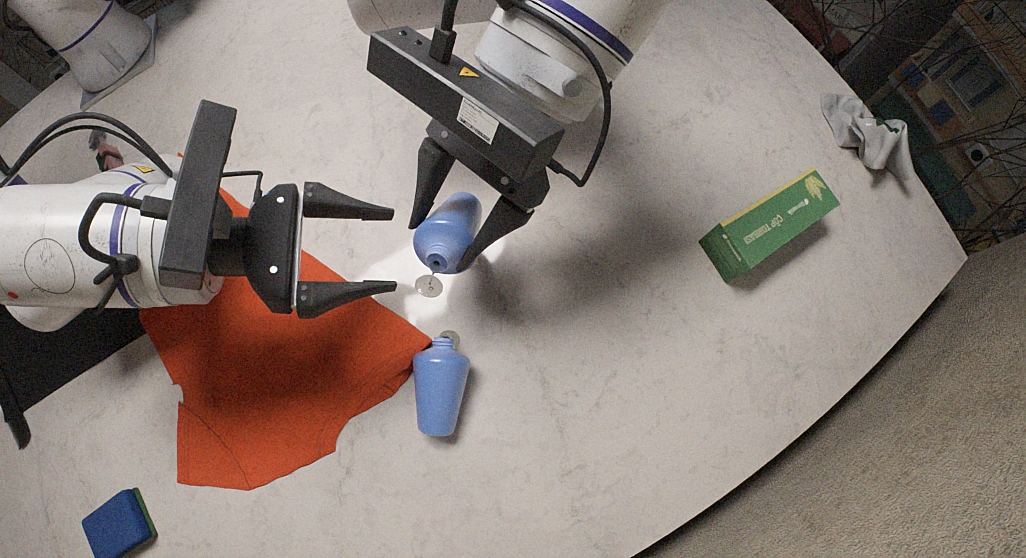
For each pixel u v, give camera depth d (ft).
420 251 1.146
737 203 1.637
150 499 1.204
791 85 1.887
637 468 1.314
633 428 1.357
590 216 1.600
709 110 1.794
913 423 1.179
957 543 0.601
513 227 0.972
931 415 1.130
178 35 2.001
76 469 1.206
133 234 0.688
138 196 0.720
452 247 1.107
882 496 0.968
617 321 1.473
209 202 0.649
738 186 1.664
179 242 0.589
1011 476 0.618
